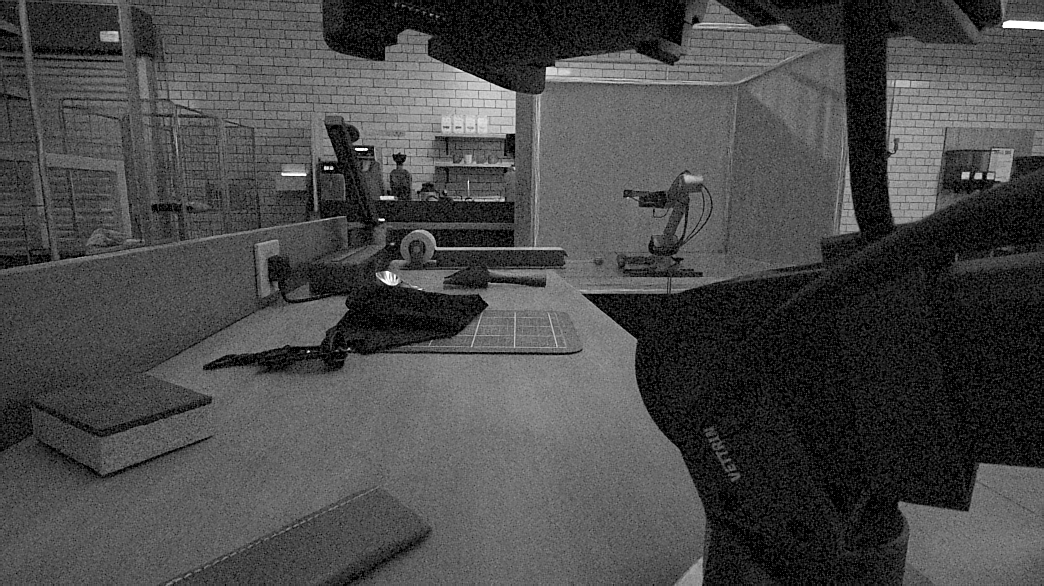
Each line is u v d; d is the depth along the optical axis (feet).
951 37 0.503
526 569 0.807
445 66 17.919
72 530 0.890
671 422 0.550
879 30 0.321
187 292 1.942
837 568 0.502
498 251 4.227
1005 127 20.479
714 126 10.033
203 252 2.064
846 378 0.459
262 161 17.789
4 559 0.818
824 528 0.456
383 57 0.821
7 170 16.875
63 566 0.804
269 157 17.792
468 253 4.204
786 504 0.477
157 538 0.872
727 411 0.506
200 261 2.040
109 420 1.072
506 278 3.331
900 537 0.521
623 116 9.884
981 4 0.461
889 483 0.440
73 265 1.376
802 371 0.484
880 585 0.508
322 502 0.978
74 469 1.087
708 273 7.430
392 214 10.121
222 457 1.142
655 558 0.834
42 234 9.504
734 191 10.026
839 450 0.469
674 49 0.656
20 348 1.209
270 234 2.783
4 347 1.167
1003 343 0.398
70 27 15.785
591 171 10.010
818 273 0.465
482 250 4.214
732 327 0.525
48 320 1.292
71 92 16.759
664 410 0.554
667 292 6.874
